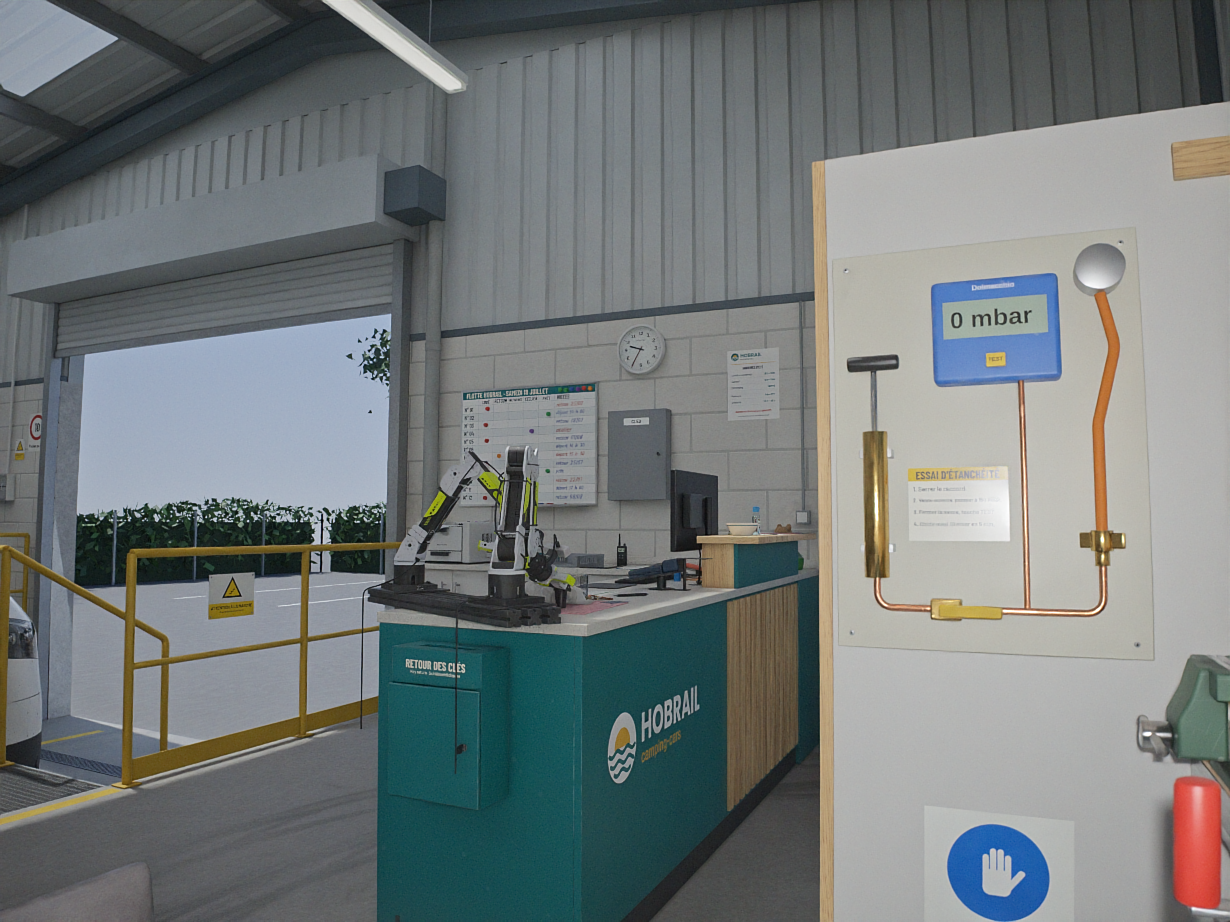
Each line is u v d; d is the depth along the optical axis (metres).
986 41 4.569
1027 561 1.105
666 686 2.670
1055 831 1.110
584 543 5.306
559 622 2.177
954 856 1.159
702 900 2.658
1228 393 1.064
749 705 3.433
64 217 7.874
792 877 2.831
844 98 4.875
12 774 3.811
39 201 8.050
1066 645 1.108
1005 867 1.131
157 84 7.211
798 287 4.936
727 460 4.967
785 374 4.860
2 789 3.594
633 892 2.404
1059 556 1.119
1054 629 1.115
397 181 5.633
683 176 5.257
